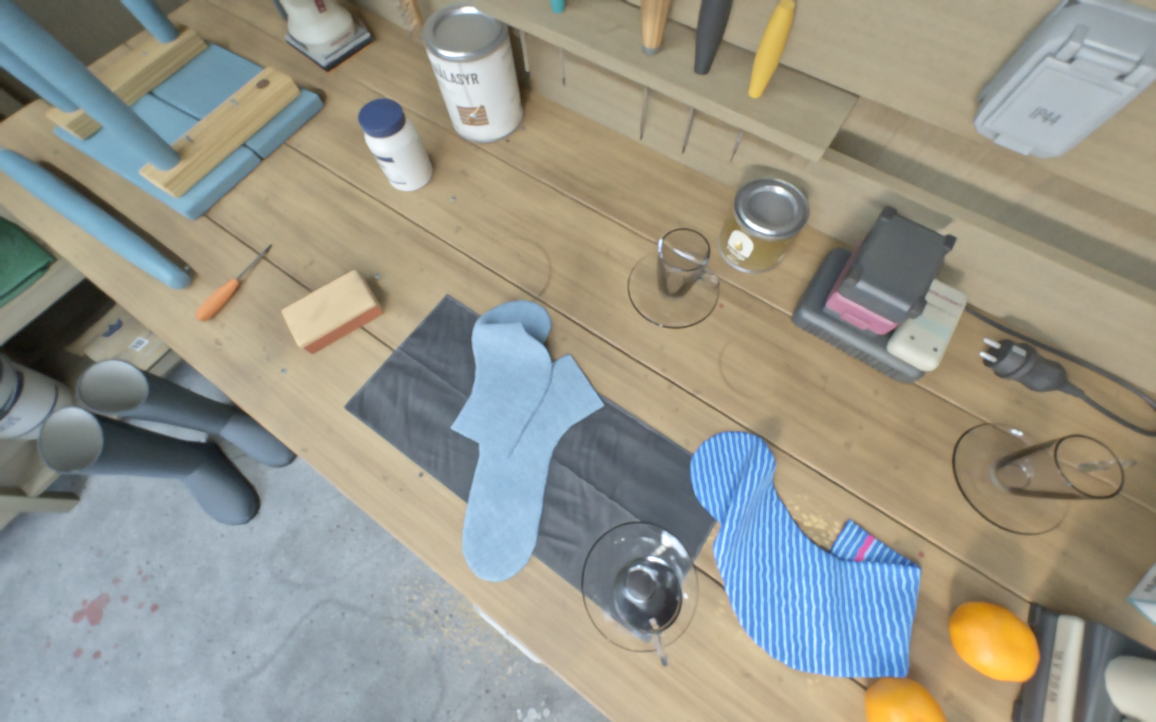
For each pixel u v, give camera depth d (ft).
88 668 3.872
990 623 1.260
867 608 1.395
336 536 4.225
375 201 2.064
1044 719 1.228
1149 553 1.456
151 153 1.860
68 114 2.088
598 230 1.976
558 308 1.838
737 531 1.443
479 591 1.459
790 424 1.638
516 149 2.163
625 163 2.115
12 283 3.350
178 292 1.906
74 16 3.761
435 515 1.549
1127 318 1.496
